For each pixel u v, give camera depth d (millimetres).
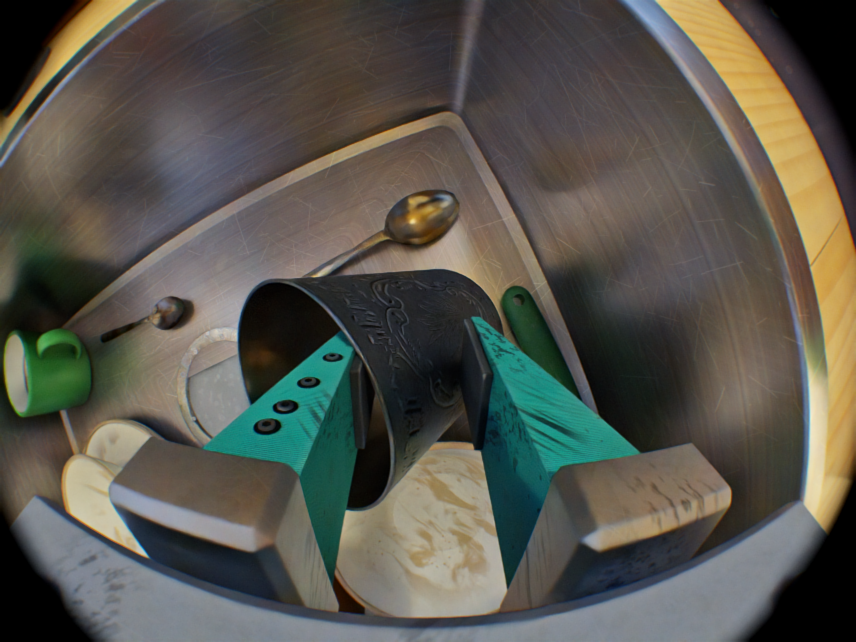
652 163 113
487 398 70
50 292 198
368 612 241
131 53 90
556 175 189
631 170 128
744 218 79
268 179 265
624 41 89
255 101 177
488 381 69
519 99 183
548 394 55
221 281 265
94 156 130
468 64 212
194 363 260
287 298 111
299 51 154
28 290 169
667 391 159
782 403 77
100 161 137
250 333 112
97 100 99
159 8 78
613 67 103
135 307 262
